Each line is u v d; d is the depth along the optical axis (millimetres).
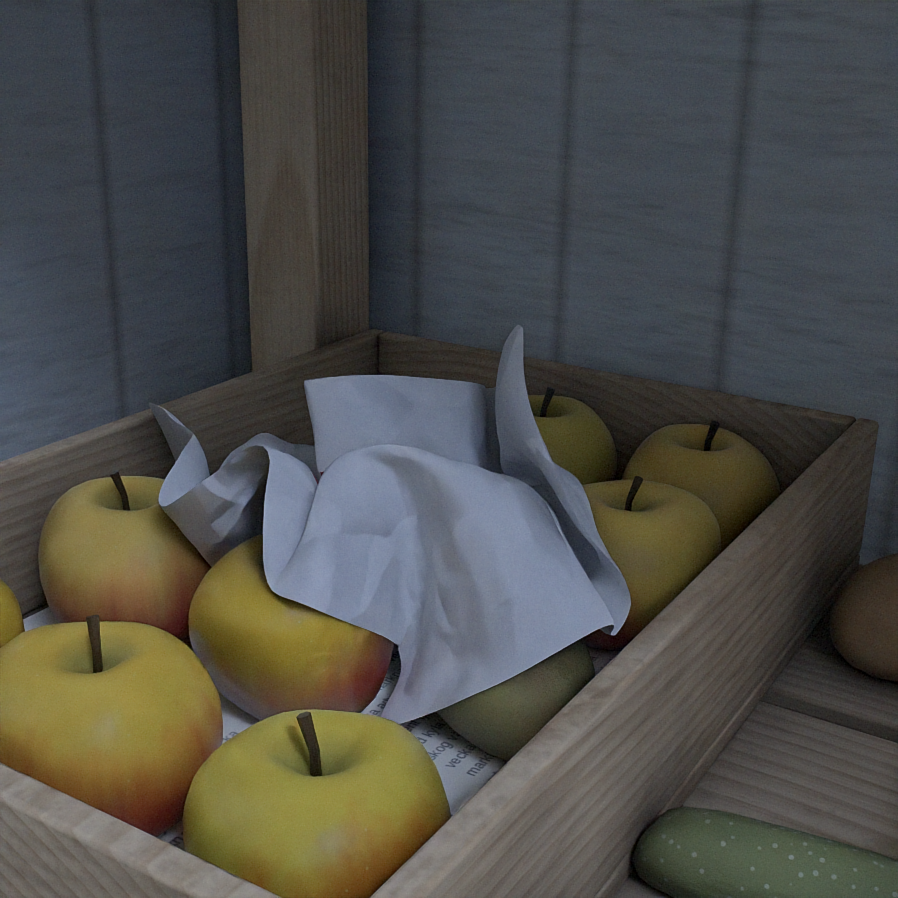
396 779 309
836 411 624
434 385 480
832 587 548
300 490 422
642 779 371
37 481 501
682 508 474
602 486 491
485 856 285
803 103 589
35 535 506
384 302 754
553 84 655
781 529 451
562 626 384
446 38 680
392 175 725
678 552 458
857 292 601
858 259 596
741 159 613
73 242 665
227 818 302
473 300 719
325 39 638
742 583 421
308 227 664
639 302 664
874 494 625
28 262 643
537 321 701
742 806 415
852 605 490
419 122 705
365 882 294
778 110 597
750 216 619
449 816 324
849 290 603
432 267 728
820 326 616
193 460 479
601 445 570
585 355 691
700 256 638
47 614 511
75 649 369
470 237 708
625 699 345
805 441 572
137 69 679
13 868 297
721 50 603
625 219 655
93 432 528
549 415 588
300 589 396
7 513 491
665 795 394
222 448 594
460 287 722
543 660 399
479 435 493
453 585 407
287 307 688
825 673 497
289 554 413
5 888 302
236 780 308
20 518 497
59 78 636
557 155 665
